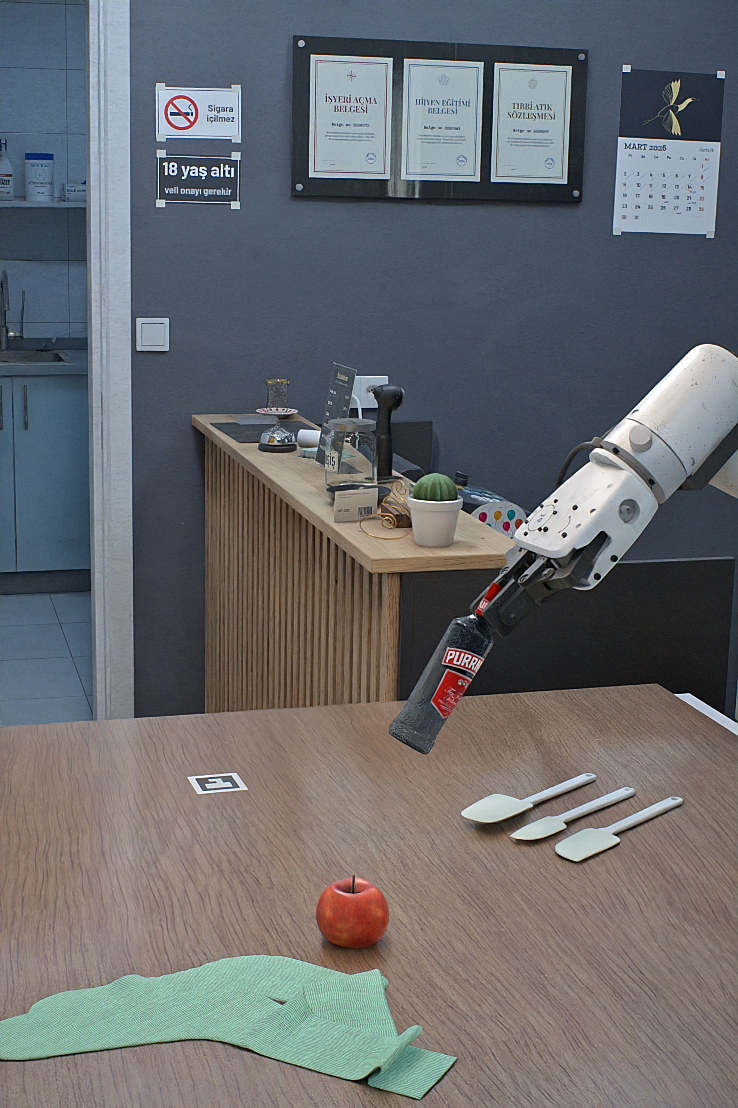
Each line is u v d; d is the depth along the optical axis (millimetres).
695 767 2223
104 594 4269
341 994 1544
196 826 1981
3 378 6251
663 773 2198
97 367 4174
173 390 4194
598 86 4321
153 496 4237
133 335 4138
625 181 4395
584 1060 1459
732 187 4480
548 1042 1489
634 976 1620
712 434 1425
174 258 4125
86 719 4983
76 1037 1472
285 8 4068
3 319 6683
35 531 6404
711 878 1859
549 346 4436
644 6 4309
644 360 4517
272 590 3475
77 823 1981
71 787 2099
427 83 4182
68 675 5427
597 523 1384
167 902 1767
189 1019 1510
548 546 1398
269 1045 1465
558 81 4271
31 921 1712
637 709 2471
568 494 1436
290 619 3318
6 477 6331
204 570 4313
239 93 4081
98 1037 1473
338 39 4100
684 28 4350
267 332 4226
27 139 6644
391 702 2481
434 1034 1500
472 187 4270
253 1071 1429
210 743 2279
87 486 6421
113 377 4131
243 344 4217
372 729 2354
